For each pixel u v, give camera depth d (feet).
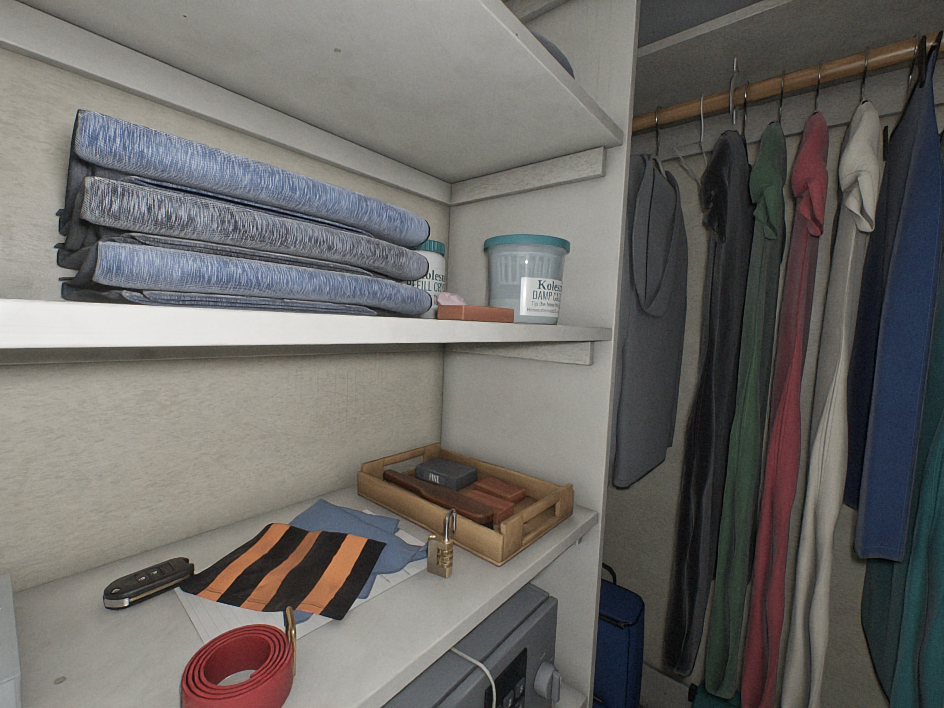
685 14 2.751
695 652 2.471
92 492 1.519
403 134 2.046
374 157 2.267
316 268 1.018
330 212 0.970
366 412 2.435
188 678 0.971
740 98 2.680
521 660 1.805
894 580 2.164
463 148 2.180
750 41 2.666
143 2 1.239
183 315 0.681
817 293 3.226
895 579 2.153
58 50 1.324
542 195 2.365
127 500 1.600
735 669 2.195
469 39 1.338
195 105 1.617
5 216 1.306
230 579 1.455
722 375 2.619
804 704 2.030
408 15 1.244
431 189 2.610
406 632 1.284
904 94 2.855
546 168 2.278
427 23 1.274
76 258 1.180
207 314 0.708
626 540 4.244
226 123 1.712
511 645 1.764
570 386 2.281
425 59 1.450
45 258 1.381
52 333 0.566
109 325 0.611
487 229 2.627
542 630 1.967
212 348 1.730
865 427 2.581
